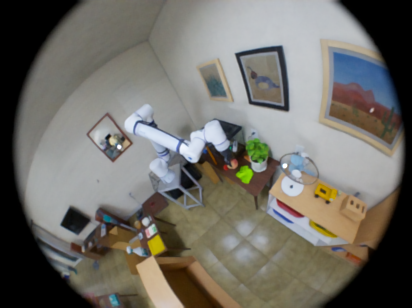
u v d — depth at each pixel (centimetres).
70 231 86.1
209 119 159.8
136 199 199.2
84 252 86.1
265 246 96.2
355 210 25.2
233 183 177.6
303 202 59.9
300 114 55.2
